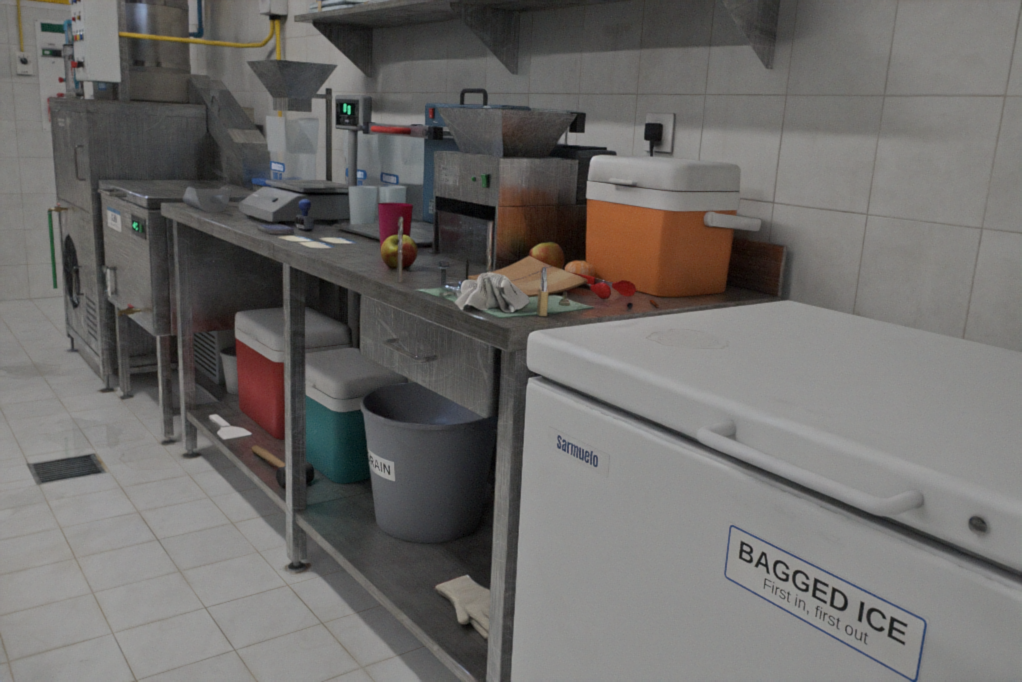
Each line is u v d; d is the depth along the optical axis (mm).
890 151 1562
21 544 2407
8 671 1874
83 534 2478
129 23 3743
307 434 2578
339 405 2410
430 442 2059
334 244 2150
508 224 1871
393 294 1662
